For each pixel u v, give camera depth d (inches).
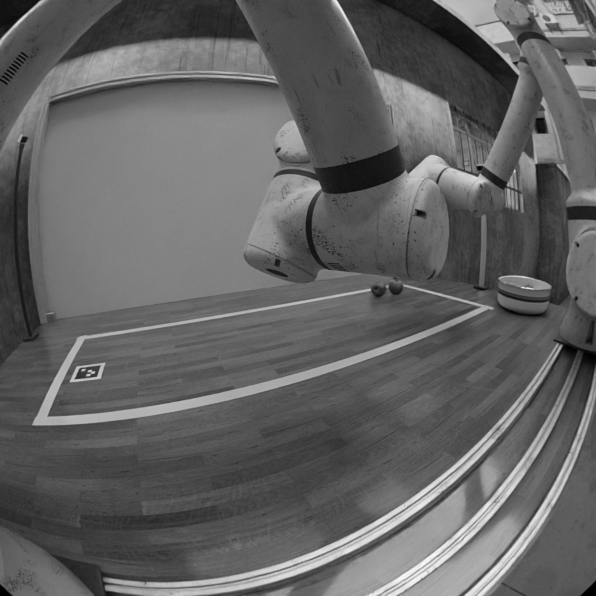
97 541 5.41
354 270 11.70
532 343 21.46
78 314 37.48
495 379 17.30
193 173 42.51
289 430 15.14
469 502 7.99
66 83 29.28
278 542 7.74
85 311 38.05
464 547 5.60
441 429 13.58
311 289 49.45
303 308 38.76
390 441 13.44
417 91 64.06
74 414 14.25
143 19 31.53
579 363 14.12
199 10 36.30
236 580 5.22
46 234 32.47
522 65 13.83
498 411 13.71
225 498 10.05
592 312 11.31
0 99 2.75
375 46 55.74
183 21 36.03
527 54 10.20
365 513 8.97
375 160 8.49
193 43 39.10
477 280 89.35
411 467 11.25
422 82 64.39
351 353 24.71
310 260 12.78
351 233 10.27
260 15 5.93
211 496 10.08
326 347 26.28
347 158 8.54
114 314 38.31
